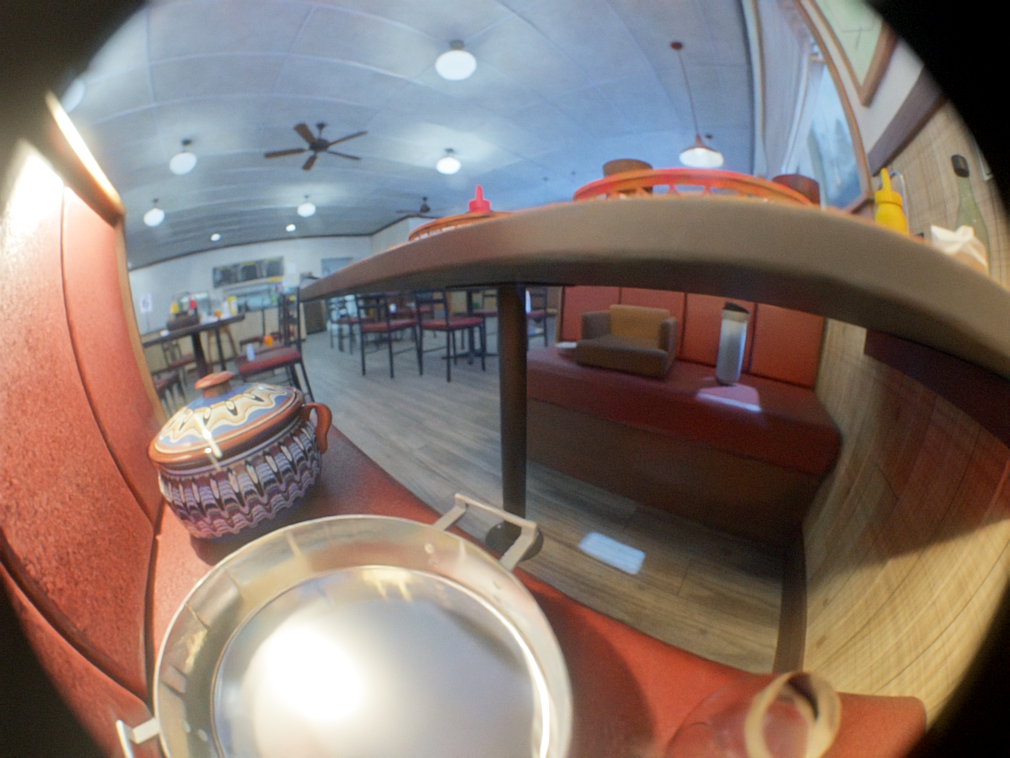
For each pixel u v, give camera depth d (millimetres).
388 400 2053
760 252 81
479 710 135
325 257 7401
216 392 263
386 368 2946
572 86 1878
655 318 1008
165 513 252
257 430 249
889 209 98
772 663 331
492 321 6869
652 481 934
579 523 922
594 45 1225
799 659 249
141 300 674
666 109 1959
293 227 5558
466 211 6978
